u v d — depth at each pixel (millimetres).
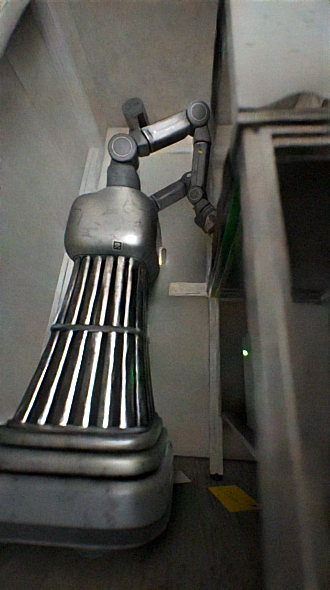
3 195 967
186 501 714
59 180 1374
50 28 1163
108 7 1298
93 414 624
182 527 590
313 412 366
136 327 749
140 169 1757
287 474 230
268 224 342
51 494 494
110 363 665
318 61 417
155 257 896
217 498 741
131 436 578
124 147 864
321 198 551
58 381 652
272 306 301
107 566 460
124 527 477
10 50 986
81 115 1551
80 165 1627
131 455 549
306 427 243
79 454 543
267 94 402
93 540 464
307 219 624
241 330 1299
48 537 467
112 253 801
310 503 221
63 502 489
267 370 264
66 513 482
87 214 820
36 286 1190
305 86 377
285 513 220
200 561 483
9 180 997
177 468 969
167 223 1574
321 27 461
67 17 1280
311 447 236
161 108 1776
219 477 875
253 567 474
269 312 287
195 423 1151
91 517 479
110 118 1861
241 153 405
